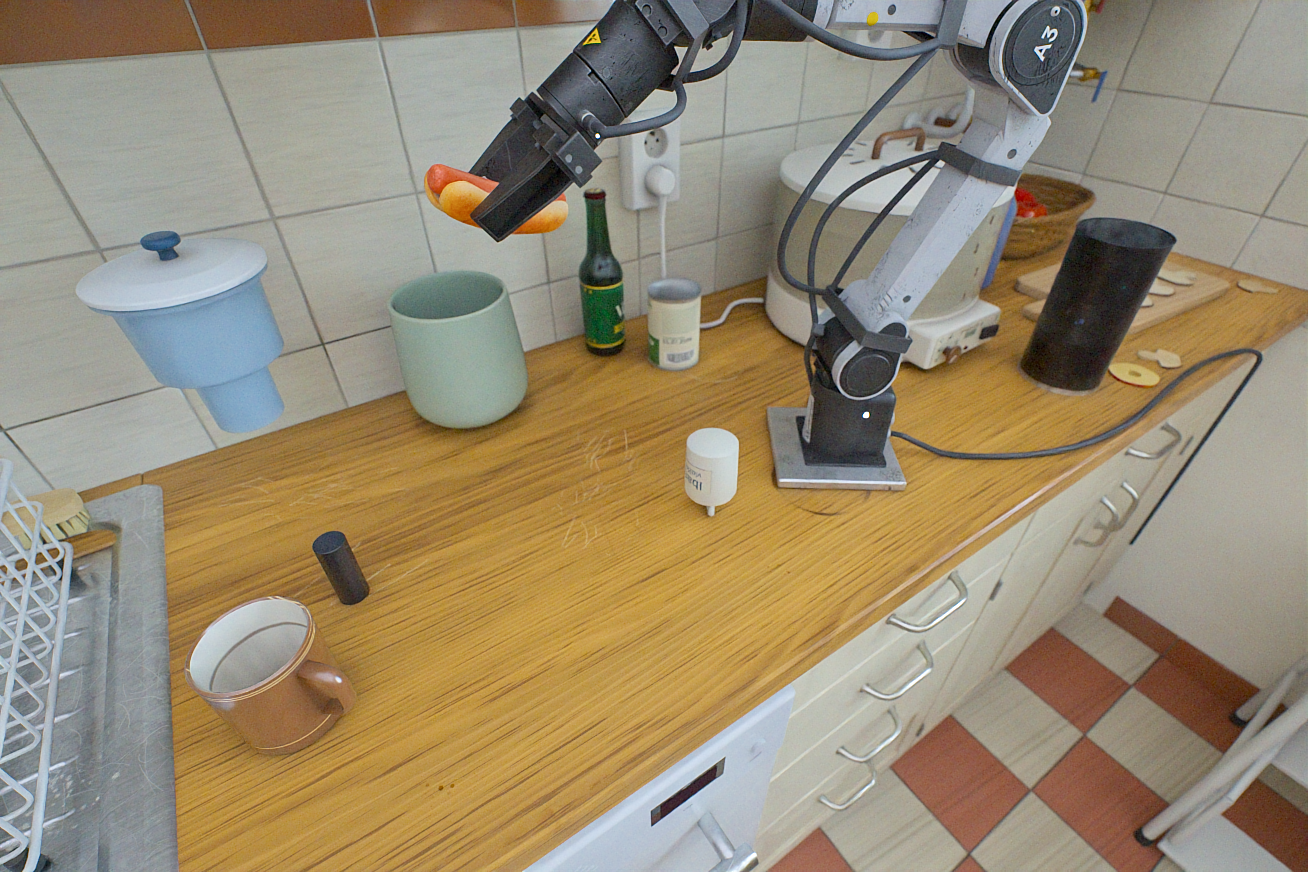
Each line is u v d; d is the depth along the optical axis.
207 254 0.533
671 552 0.609
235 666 0.464
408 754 0.459
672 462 0.715
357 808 0.430
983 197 0.528
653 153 0.842
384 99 0.655
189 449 0.730
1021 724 1.354
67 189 0.557
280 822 0.424
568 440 0.749
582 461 0.718
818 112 0.990
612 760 0.454
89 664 0.524
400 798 0.435
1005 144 0.502
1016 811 1.219
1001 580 0.886
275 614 0.468
